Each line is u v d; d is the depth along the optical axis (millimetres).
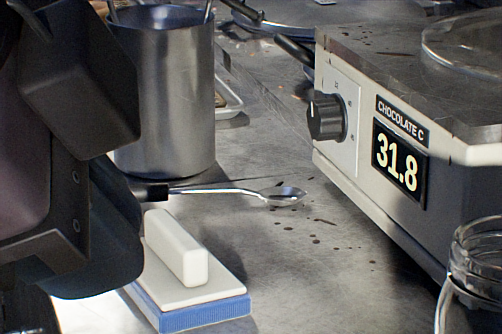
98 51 305
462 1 1600
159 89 907
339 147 871
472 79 758
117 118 307
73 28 301
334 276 770
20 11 292
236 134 1051
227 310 705
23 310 1438
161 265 738
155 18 976
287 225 851
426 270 745
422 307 729
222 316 705
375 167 805
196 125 931
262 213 873
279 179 942
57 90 296
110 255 358
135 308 725
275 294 744
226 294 704
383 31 885
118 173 370
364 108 818
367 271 778
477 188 680
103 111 304
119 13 953
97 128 309
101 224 344
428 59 806
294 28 1297
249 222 856
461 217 688
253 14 1323
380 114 791
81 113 304
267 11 1356
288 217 866
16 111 291
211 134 953
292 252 806
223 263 788
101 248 354
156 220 744
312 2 1378
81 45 297
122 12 956
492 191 684
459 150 680
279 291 748
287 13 1341
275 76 1160
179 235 720
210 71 931
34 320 1280
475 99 715
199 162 946
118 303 732
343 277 769
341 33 878
